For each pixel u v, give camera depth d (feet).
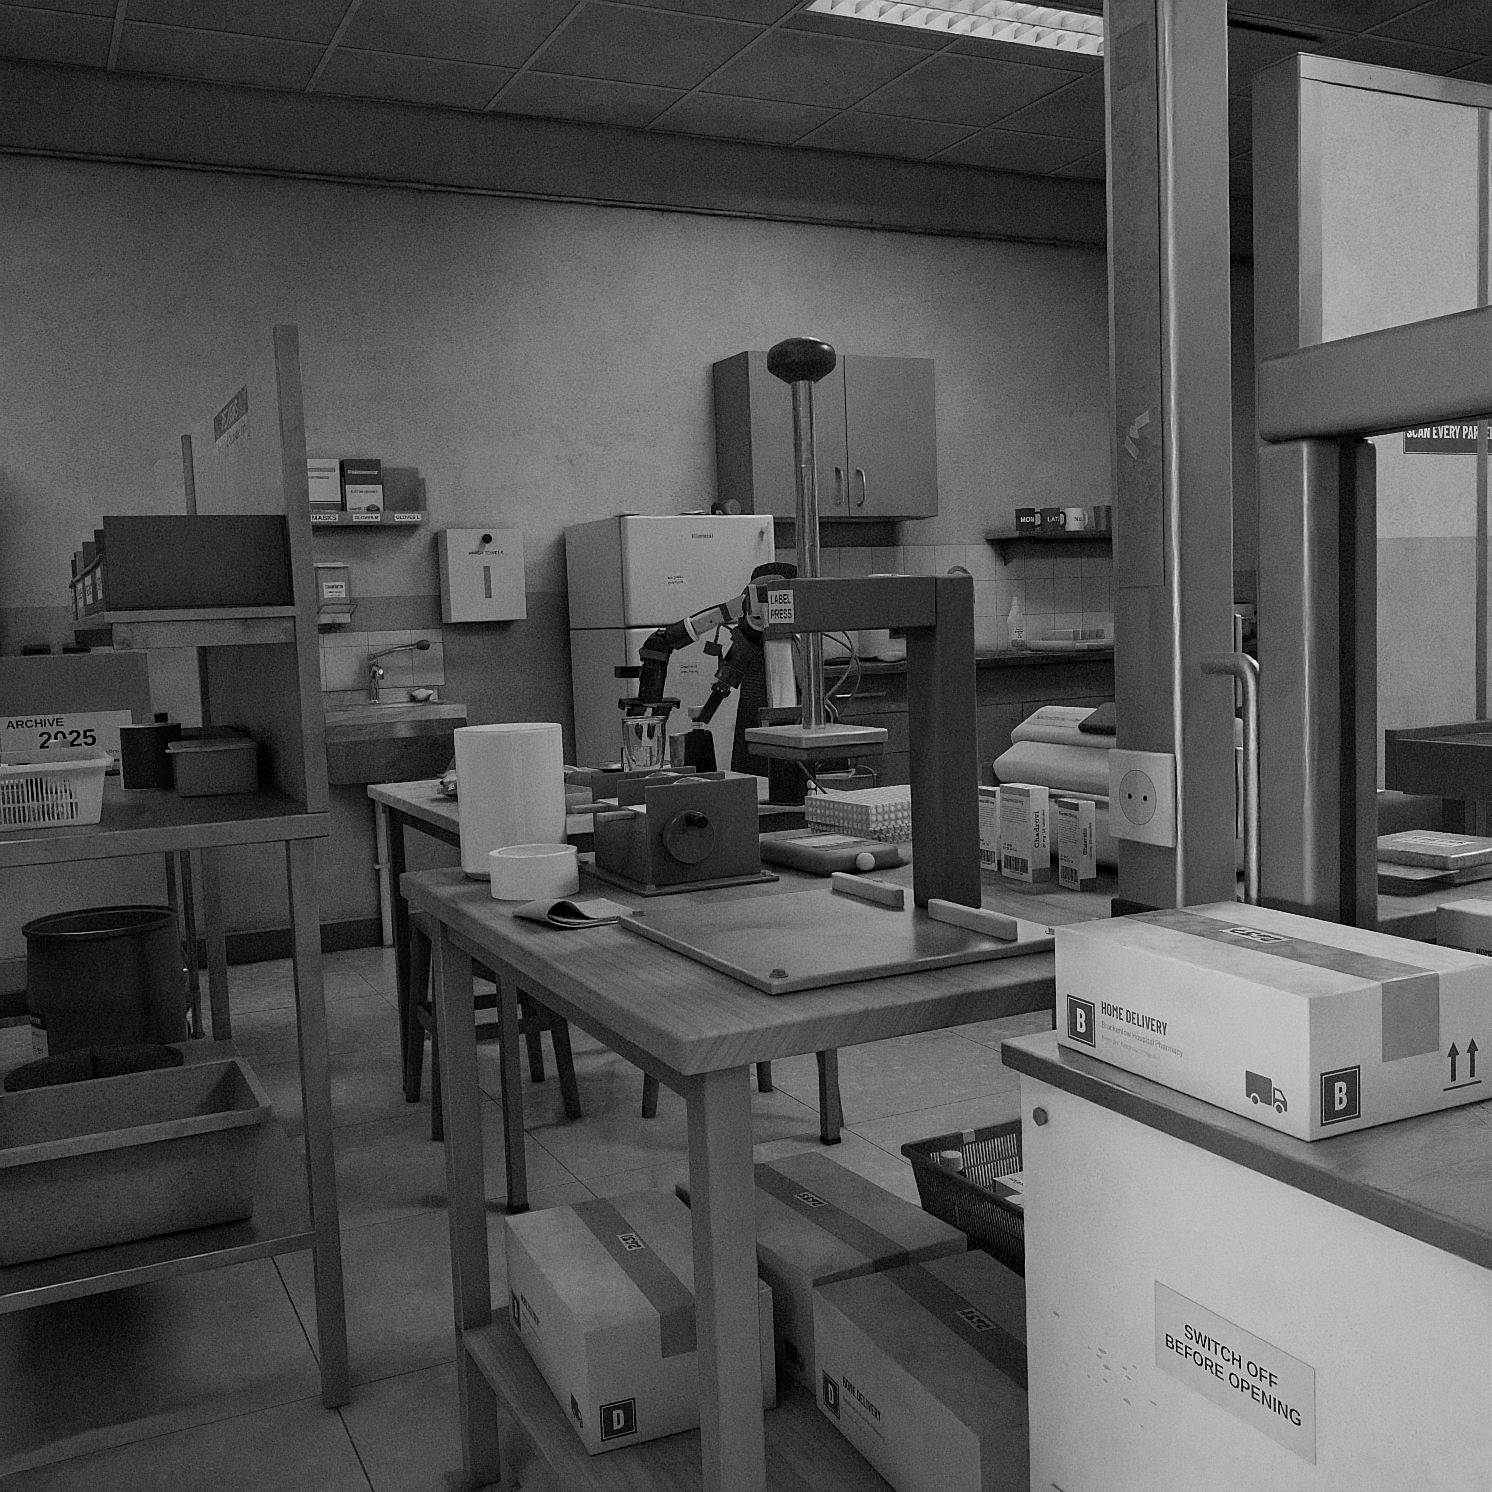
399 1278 8.533
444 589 17.396
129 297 15.921
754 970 4.172
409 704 17.147
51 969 10.459
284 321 16.618
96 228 15.742
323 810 6.876
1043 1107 3.697
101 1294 8.477
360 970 16.276
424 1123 11.180
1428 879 5.299
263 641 6.734
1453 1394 2.667
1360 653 3.980
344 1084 12.217
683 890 5.599
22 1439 6.968
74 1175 6.818
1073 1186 3.612
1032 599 21.226
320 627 16.970
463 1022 6.244
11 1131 7.462
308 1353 7.691
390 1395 7.237
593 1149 10.492
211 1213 7.127
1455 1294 2.647
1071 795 6.042
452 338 17.440
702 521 16.700
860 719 17.932
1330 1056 2.997
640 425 18.517
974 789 4.834
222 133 16.220
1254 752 4.247
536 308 17.853
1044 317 21.036
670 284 18.574
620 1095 11.656
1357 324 10.553
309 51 15.394
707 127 18.283
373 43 15.247
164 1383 7.439
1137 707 4.536
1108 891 5.309
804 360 4.477
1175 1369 3.327
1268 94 10.394
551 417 18.017
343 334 16.903
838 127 18.476
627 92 16.959
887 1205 6.299
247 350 16.468
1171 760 4.391
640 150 18.296
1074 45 16.145
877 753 4.562
